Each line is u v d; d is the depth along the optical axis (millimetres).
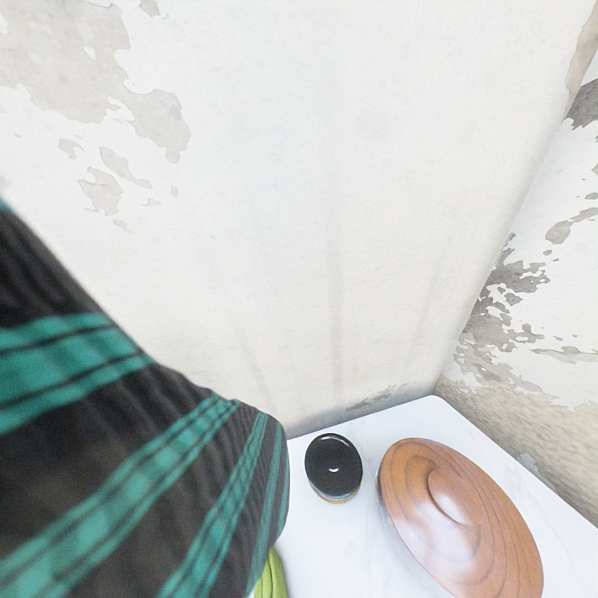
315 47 118
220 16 103
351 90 133
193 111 118
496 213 225
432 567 154
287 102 128
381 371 349
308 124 136
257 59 114
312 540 221
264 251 176
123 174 125
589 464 234
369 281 228
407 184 179
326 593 188
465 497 175
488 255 260
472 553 155
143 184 130
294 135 138
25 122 104
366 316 260
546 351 244
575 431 238
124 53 101
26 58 94
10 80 96
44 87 100
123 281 158
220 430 59
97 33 96
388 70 133
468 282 280
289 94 126
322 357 281
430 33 128
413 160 169
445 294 280
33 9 88
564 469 259
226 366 240
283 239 175
